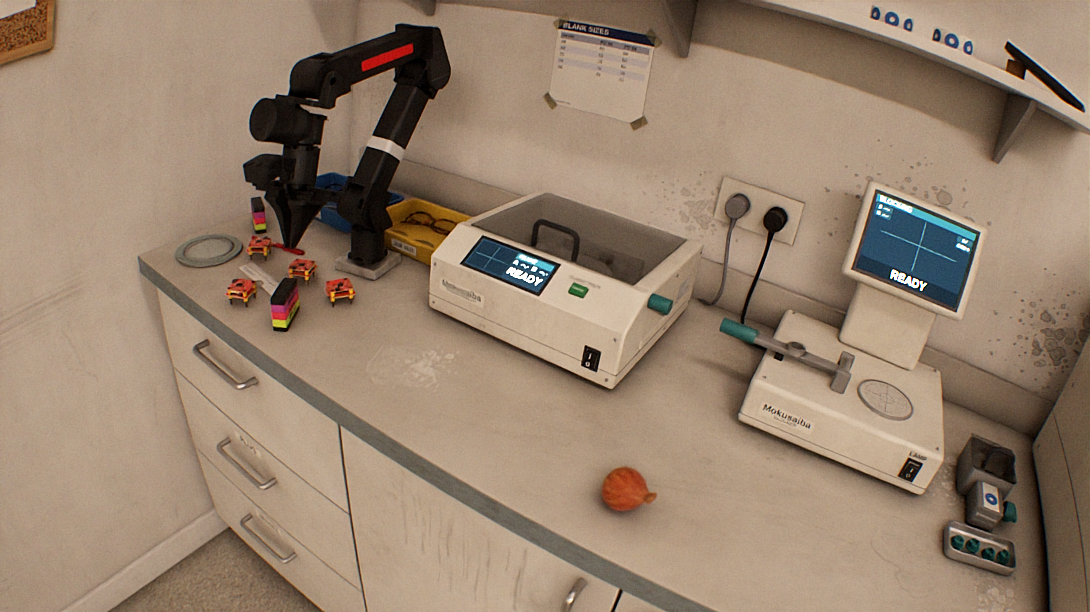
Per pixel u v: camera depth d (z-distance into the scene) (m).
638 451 0.746
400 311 0.960
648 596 0.583
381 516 0.864
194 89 1.027
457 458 0.695
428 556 0.838
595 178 1.173
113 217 0.963
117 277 1.015
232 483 1.210
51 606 0.944
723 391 0.882
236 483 1.191
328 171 1.459
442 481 0.687
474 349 0.896
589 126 1.137
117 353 1.062
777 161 0.976
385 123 0.989
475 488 0.659
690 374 0.911
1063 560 0.504
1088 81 0.600
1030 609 0.503
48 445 0.927
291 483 1.006
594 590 0.671
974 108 0.752
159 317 1.144
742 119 0.980
